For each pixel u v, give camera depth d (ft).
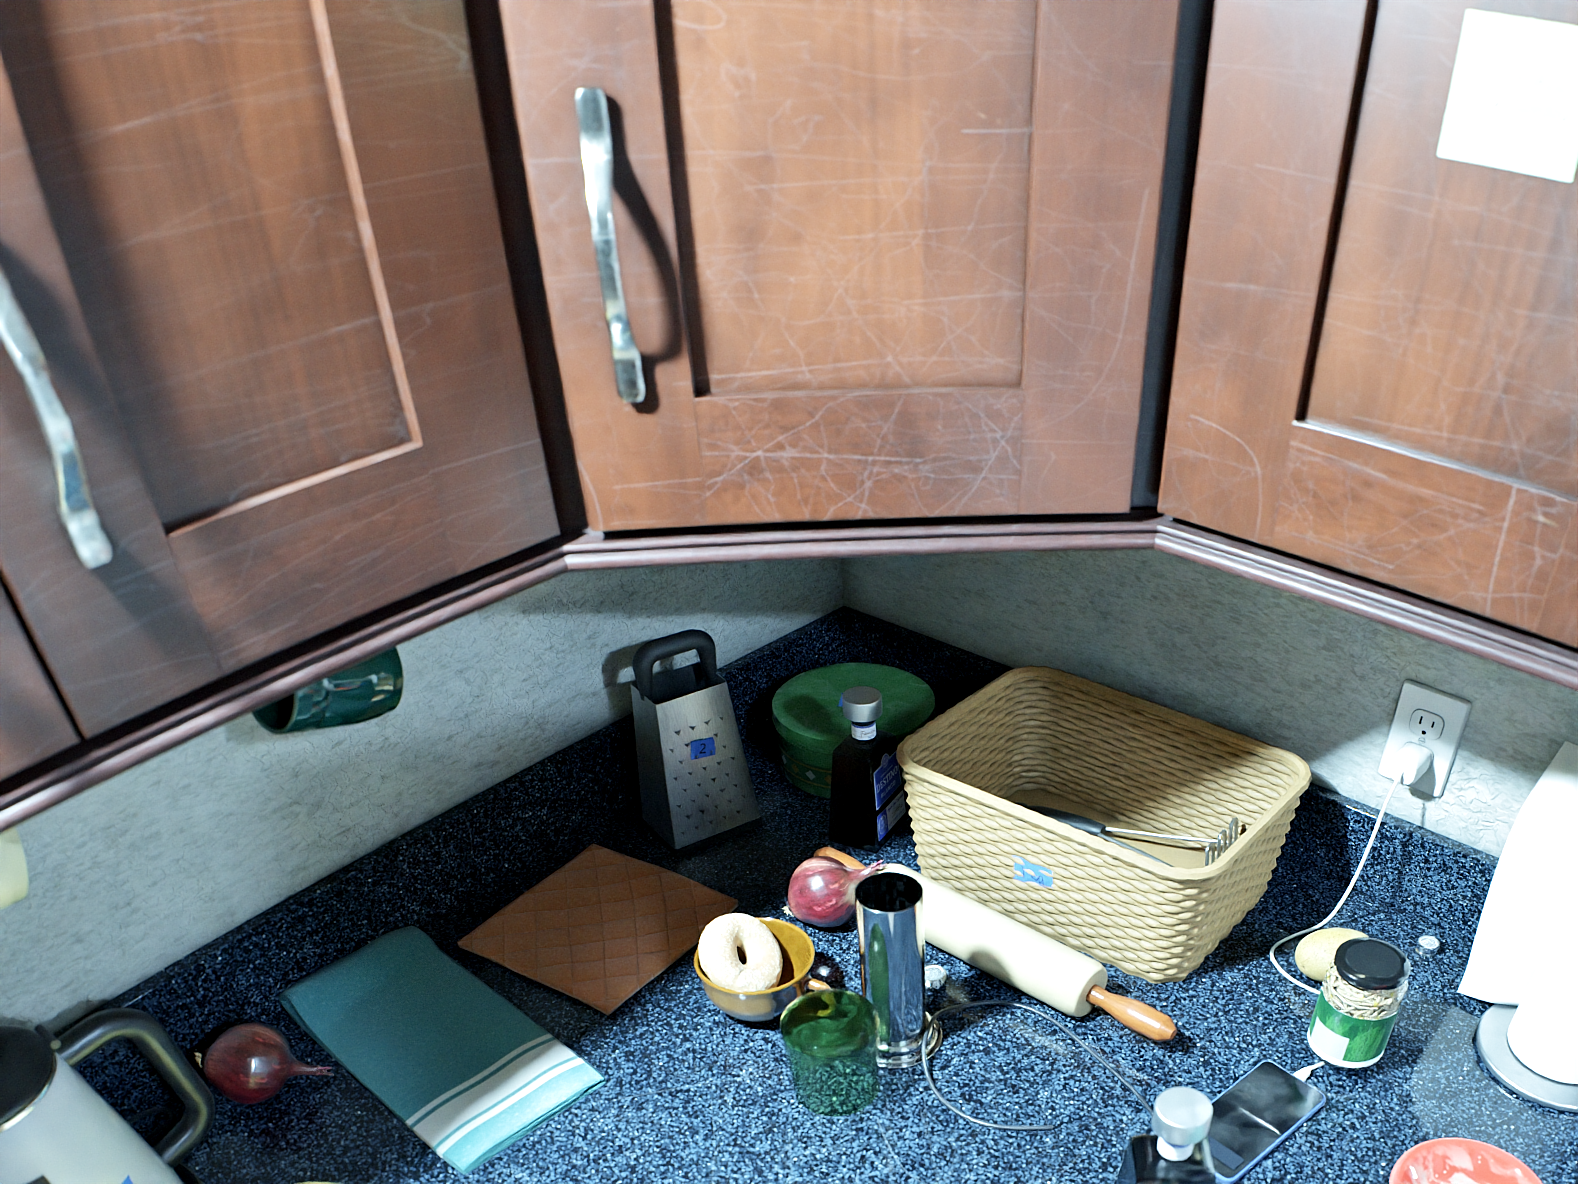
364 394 2.213
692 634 4.045
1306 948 4.024
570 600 4.060
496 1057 3.691
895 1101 3.673
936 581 4.811
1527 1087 3.772
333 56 1.810
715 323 2.450
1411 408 2.429
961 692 5.018
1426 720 3.940
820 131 2.212
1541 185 2.039
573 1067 3.676
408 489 2.355
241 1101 3.465
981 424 2.666
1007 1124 3.629
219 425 2.028
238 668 2.254
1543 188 2.041
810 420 2.603
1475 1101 3.768
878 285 2.444
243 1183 3.354
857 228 2.356
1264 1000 4.043
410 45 1.896
